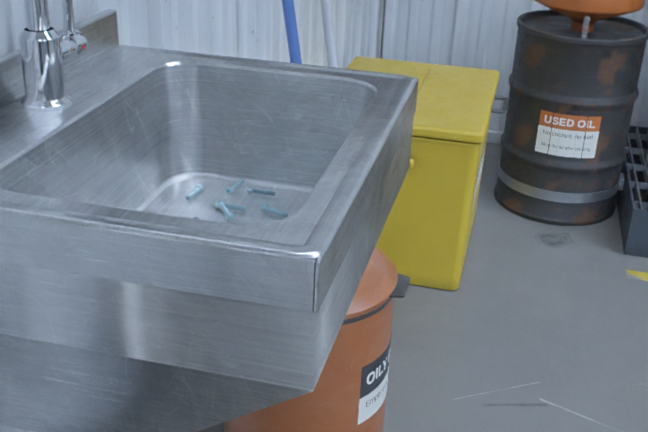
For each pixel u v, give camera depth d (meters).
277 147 1.125
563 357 2.071
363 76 1.080
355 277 0.835
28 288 0.733
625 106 2.591
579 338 2.147
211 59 1.123
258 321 0.690
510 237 2.631
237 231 0.688
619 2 2.448
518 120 2.684
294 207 1.087
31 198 0.729
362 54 3.034
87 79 1.028
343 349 1.424
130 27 1.261
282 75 1.090
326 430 1.487
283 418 1.474
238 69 1.101
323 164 1.118
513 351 2.086
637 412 1.894
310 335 0.683
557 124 2.590
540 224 2.720
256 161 1.139
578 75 2.513
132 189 1.047
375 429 1.572
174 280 0.691
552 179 2.662
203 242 0.670
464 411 1.875
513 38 3.185
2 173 0.791
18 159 0.815
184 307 0.702
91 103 0.951
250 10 1.779
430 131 2.133
